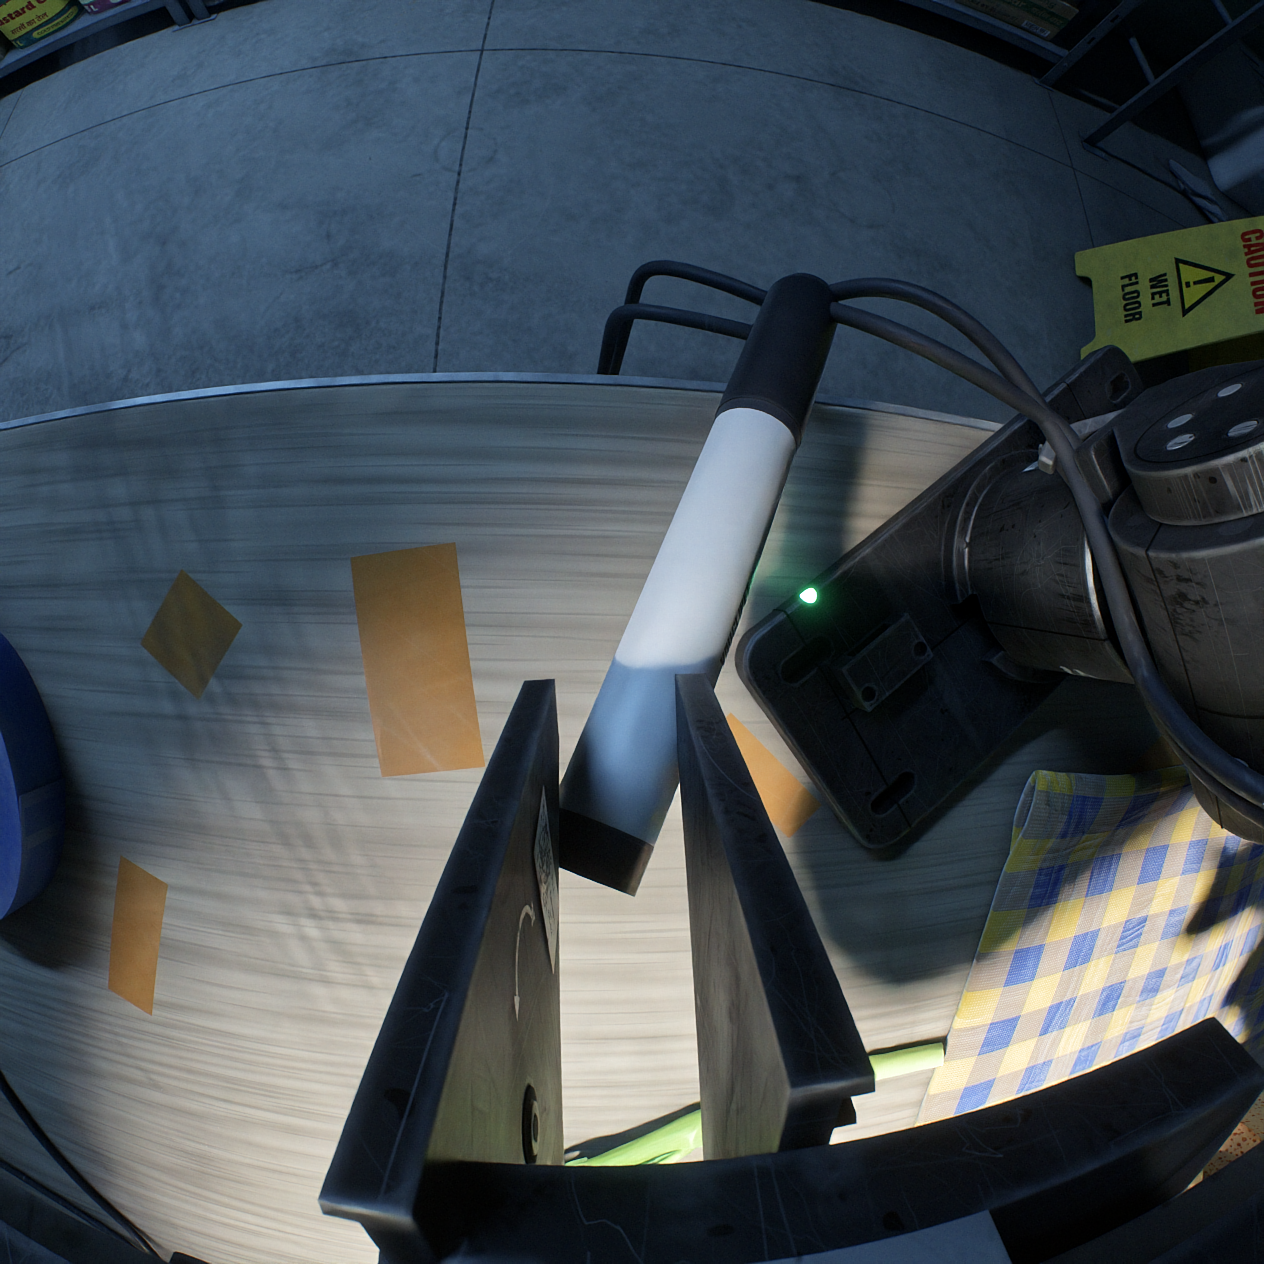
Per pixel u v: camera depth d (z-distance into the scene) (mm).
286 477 166
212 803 169
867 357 994
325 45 856
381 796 174
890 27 960
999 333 1016
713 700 86
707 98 939
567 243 937
